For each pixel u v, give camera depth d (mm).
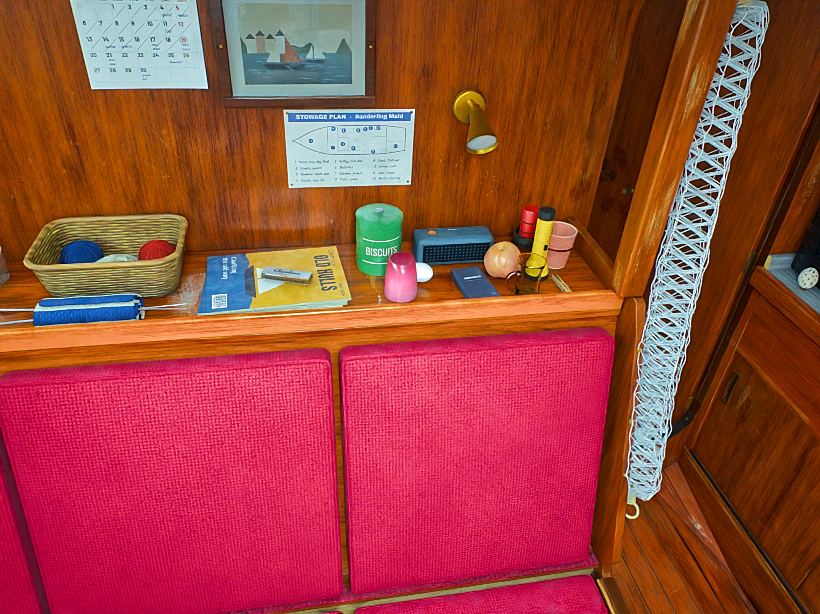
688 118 1017
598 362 1256
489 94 1301
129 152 1240
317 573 1312
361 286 1302
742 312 1816
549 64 1286
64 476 1127
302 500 1239
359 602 1369
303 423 1180
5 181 1231
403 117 1296
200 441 1147
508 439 1269
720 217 1808
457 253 1368
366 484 1257
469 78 1274
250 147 1277
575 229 1367
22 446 1098
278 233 1402
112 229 1307
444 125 1323
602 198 2283
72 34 1104
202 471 1167
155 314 1191
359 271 1350
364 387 1179
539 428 1275
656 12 1888
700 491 2071
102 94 1169
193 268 1330
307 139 1288
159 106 1200
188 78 1177
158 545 1206
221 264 1316
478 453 1267
